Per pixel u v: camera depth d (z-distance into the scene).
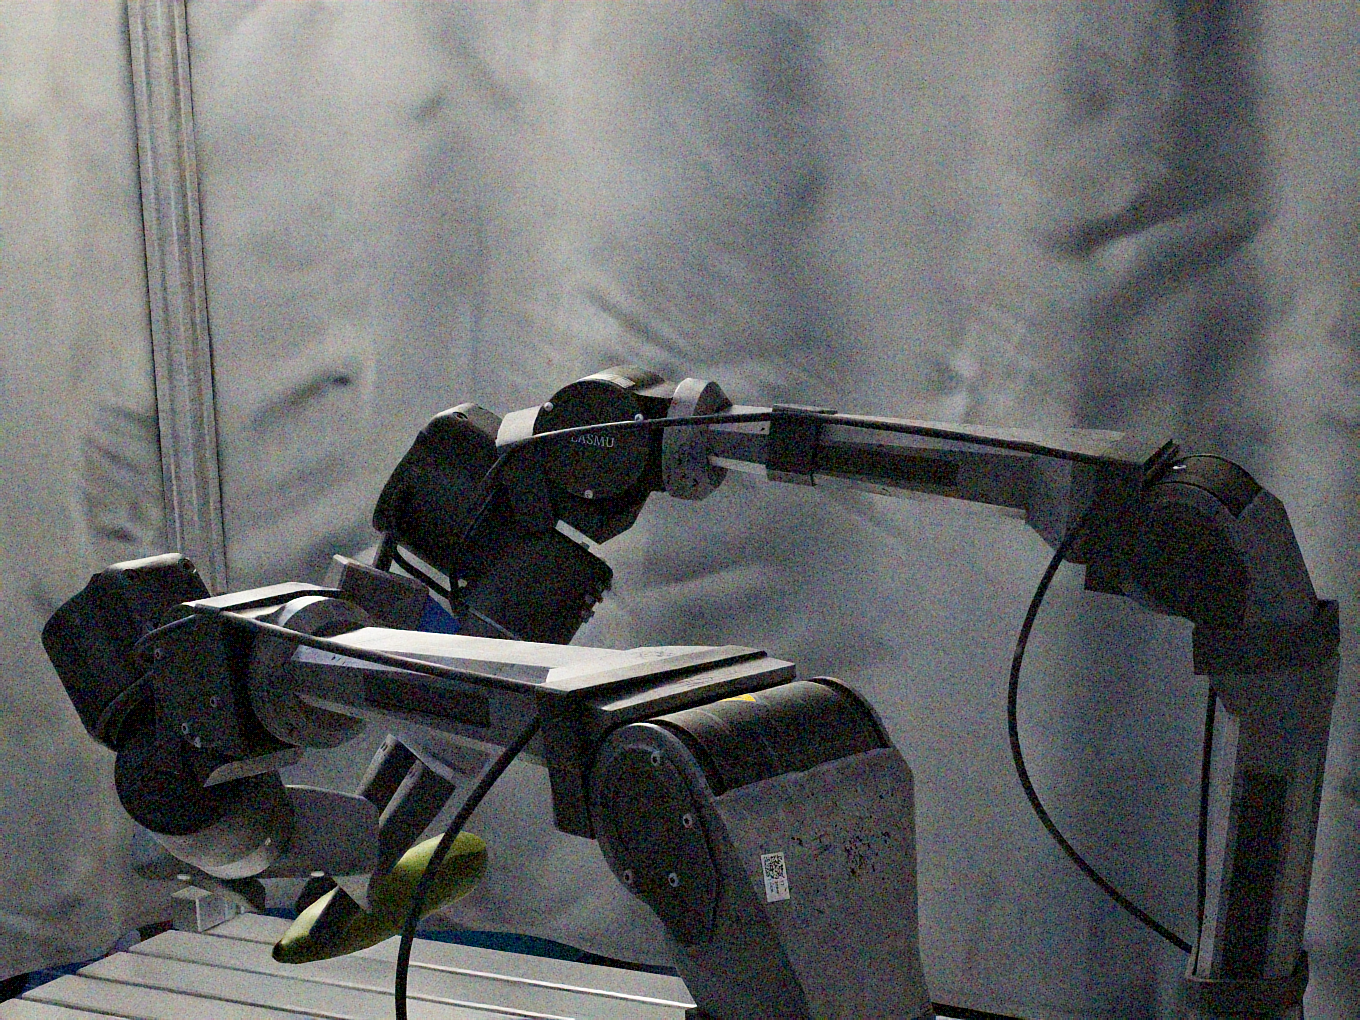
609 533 1.455
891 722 2.081
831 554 2.083
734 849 0.938
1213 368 1.915
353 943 1.455
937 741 2.056
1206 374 1.918
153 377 2.296
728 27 2.037
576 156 2.119
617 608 2.155
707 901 0.947
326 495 2.288
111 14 2.246
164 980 2.209
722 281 2.073
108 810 2.291
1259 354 1.902
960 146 1.977
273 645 1.140
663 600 2.136
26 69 2.176
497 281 2.186
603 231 2.111
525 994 2.143
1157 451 1.370
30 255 2.187
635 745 0.962
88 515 2.264
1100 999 2.022
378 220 2.208
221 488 2.316
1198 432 1.926
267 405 2.294
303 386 2.282
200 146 2.273
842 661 2.093
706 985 0.962
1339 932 1.917
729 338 2.079
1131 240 1.919
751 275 2.064
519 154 2.160
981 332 1.989
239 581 2.325
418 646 1.100
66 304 2.231
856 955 0.960
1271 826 1.363
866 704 0.998
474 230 2.183
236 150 2.262
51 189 2.209
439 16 2.158
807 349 2.062
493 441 1.461
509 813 2.263
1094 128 1.917
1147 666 1.970
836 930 0.957
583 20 2.095
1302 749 1.353
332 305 2.253
